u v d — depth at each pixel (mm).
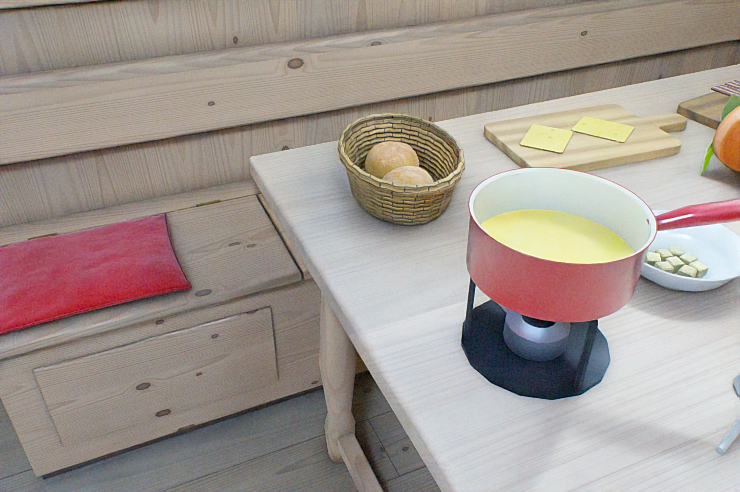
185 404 1483
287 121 1673
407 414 687
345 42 1575
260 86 1546
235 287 1346
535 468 627
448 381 718
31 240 1422
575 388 703
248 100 1552
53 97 1375
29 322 1224
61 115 1400
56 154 1440
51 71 1373
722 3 2011
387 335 778
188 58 1451
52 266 1334
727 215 634
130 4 1383
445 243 936
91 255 1365
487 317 796
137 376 1385
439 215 997
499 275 635
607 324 796
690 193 1054
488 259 640
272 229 1524
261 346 1484
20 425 1340
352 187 1014
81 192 1553
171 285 1308
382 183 917
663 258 877
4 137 1378
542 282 609
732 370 735
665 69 2126
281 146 1704
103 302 1269
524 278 616
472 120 1283
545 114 1263
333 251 918
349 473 1508
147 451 1557
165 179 1622
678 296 841
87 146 1456
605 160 1113
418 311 814
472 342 760
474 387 711
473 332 774
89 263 1339
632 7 1877
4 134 1375
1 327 1209
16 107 1357
